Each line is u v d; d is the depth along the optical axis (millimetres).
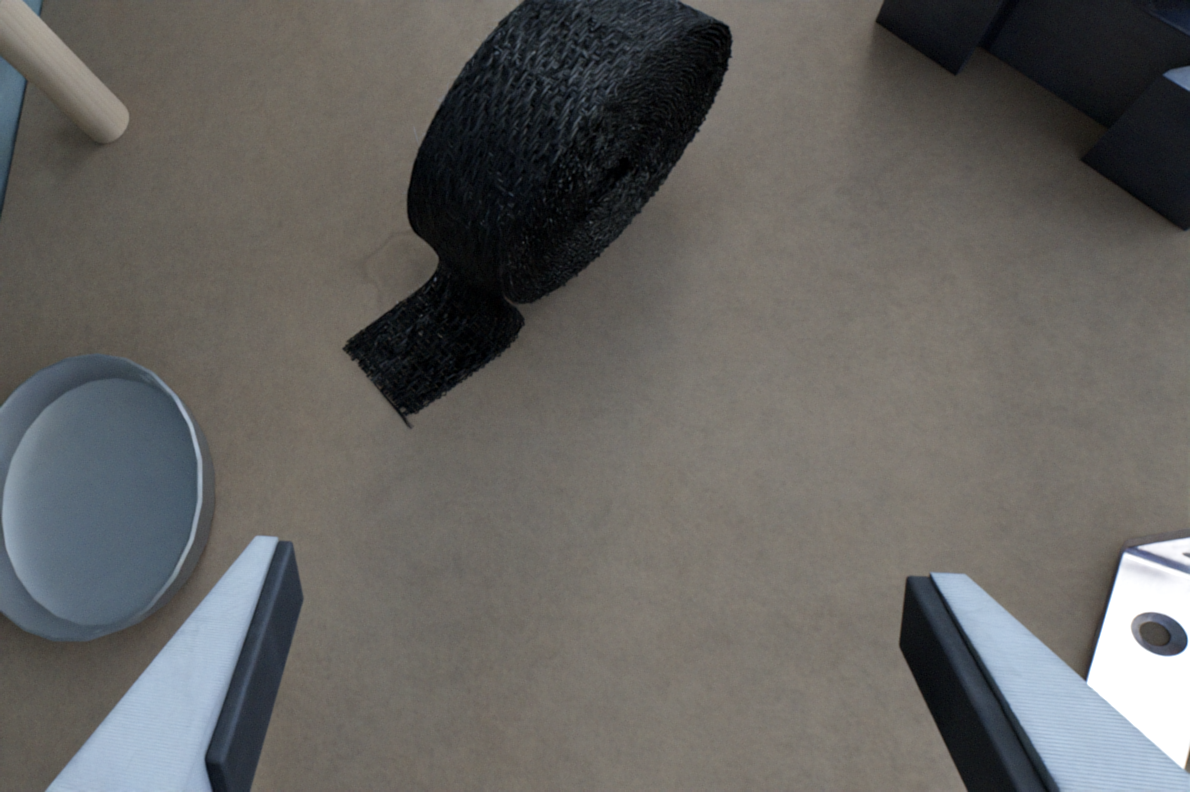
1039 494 218
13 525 333
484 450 276
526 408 275
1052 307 230
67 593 316
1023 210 239
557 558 258
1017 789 70
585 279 281
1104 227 231
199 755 86
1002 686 77
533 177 215
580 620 250
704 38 234
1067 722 73
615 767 236
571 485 263
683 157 281
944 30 248
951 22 244
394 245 312
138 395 330
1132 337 221
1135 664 200
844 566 230
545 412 272
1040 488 219
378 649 270
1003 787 72
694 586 242
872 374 241
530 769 243
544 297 284
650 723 236
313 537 289
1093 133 238
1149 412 215
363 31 347
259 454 307
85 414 338
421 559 273
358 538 283
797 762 221
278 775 270
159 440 321
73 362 325
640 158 248
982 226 242
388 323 302
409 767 256
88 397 339
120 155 378
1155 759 69
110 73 396
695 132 266
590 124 208
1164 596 202
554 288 271
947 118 254
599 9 219
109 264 361
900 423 235
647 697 238
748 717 227
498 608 260
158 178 365
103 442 331
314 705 272
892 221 251
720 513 245
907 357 239
